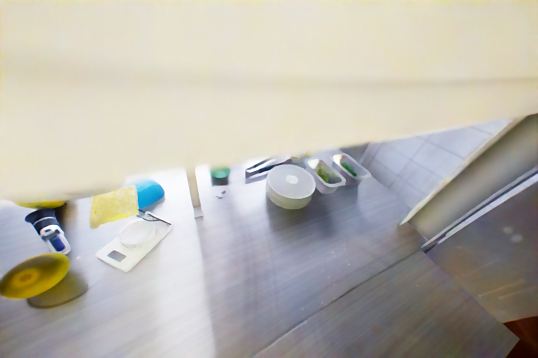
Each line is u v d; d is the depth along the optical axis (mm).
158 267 445
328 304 439
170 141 106
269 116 124
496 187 475
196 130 108
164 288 417
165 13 69
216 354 355
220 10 74
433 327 441
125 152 100
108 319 374
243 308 408
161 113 95
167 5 68
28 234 474
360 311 436
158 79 86
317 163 802
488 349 434
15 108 76
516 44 184
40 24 61
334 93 137
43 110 79
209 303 406
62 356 340
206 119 107
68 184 99
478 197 503
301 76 106
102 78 79
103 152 96
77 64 74
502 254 447
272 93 115
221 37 79
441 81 187
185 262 460
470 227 480
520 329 1357
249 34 83
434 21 125
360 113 164
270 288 443
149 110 92
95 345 350
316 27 94
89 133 89
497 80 234
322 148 172
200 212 566
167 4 68
